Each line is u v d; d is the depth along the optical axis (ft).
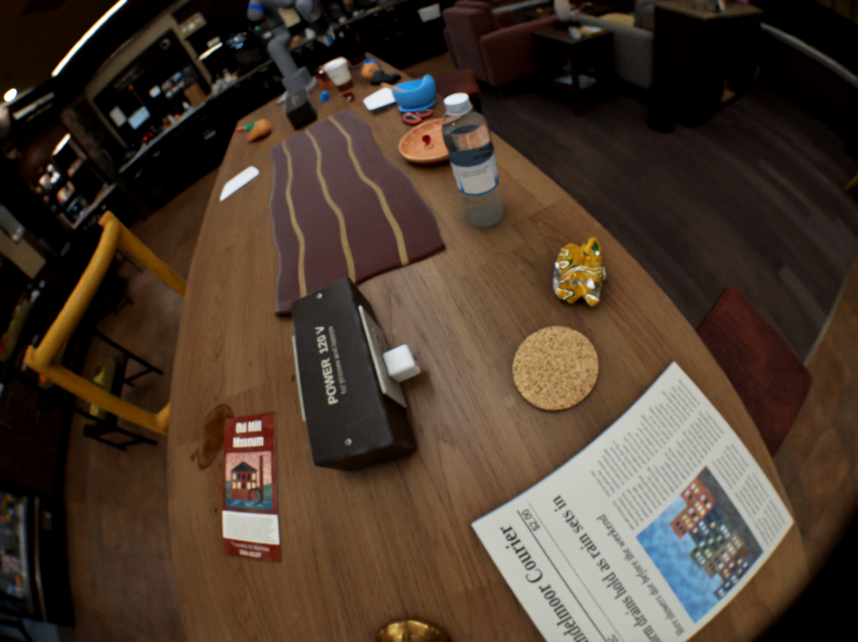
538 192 1.587
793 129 3.199
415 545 0.778
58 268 7.515
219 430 1.341
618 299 1.067
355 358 1.084
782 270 2.383
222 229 2.646
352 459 0.884
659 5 3.731
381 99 3.148
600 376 0.926
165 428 3.686
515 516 0.723
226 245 2.436
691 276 3.326
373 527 0.864
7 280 3.005
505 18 8.298
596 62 6.616
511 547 0.655
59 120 8.990
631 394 0.830
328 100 3.817
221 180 3.477
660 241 3.899
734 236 3.205
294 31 12.013
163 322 7.436
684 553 0.356
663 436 0.663
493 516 0.750
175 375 1.707
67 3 4.274
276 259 2.049
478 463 0.913
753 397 0.923
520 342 1.144
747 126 4.087
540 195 1.569
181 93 12.200
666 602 0.262
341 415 0.958
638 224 4.260
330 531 0.889
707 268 3.239
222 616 0.637
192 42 10.844
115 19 8.451
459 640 0.470
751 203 3.261
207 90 12.571
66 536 3.342
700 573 0.264
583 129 6.185
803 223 2.361
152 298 8.514
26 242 6.430
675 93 4.623
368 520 0.888
